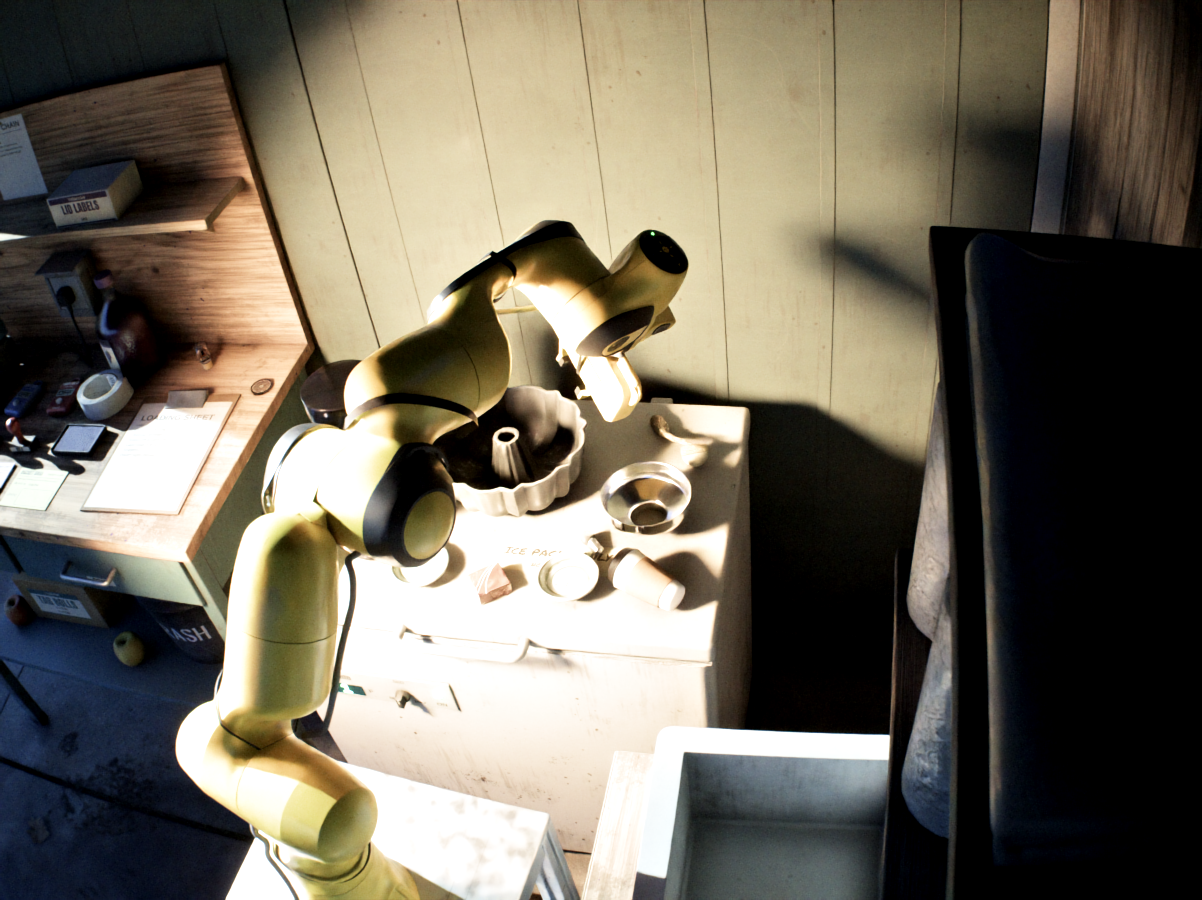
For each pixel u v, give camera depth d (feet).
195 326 6.781
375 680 5.699
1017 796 1.217
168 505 5.673
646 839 3.428
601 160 5.505
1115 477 1.625
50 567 5.937
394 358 3.297
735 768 3.715
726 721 5.900
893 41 4.706
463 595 5.264
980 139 4.968
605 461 5.871
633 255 4.083
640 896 3.270
